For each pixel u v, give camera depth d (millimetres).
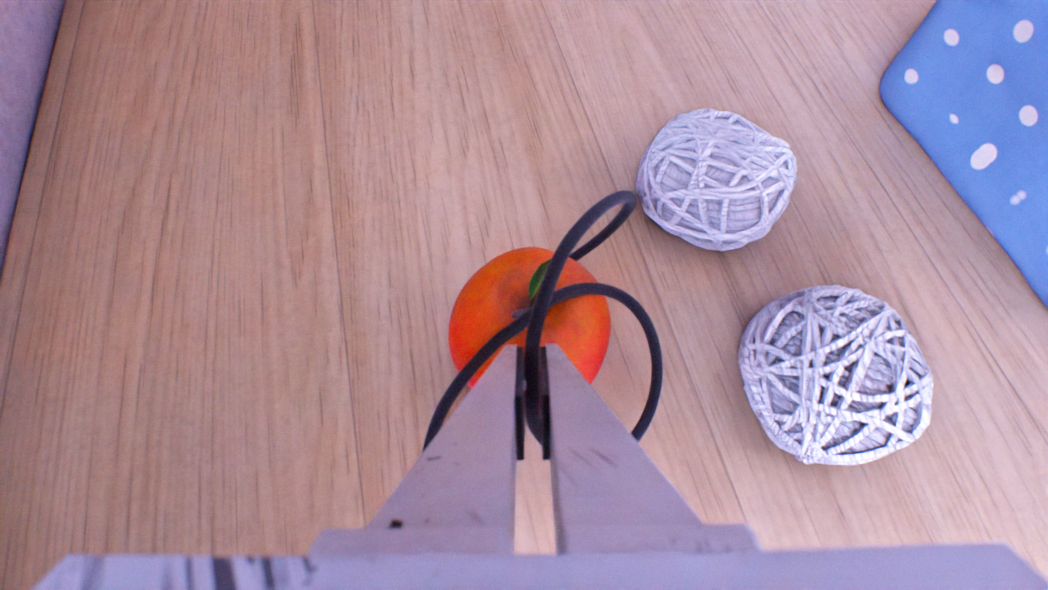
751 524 217
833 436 200
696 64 338
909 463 230
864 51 351
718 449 230
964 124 284
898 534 217
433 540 82
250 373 238
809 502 221
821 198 293
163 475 217
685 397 240
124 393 232
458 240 273
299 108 310
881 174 303
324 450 224
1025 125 256
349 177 288
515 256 206
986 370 251
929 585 59
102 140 295
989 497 224
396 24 345
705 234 252
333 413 231
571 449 113
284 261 264
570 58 336
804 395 200
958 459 231
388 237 272
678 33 351
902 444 200
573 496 98
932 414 240
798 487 224
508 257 207
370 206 280
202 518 210
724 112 260
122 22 339
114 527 208
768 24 359
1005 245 278
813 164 304
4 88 285
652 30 351
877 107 327
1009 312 265
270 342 245
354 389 236
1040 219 259
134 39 332
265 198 280
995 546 64
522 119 311
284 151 295
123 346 241
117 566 63
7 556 201
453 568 63
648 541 81
